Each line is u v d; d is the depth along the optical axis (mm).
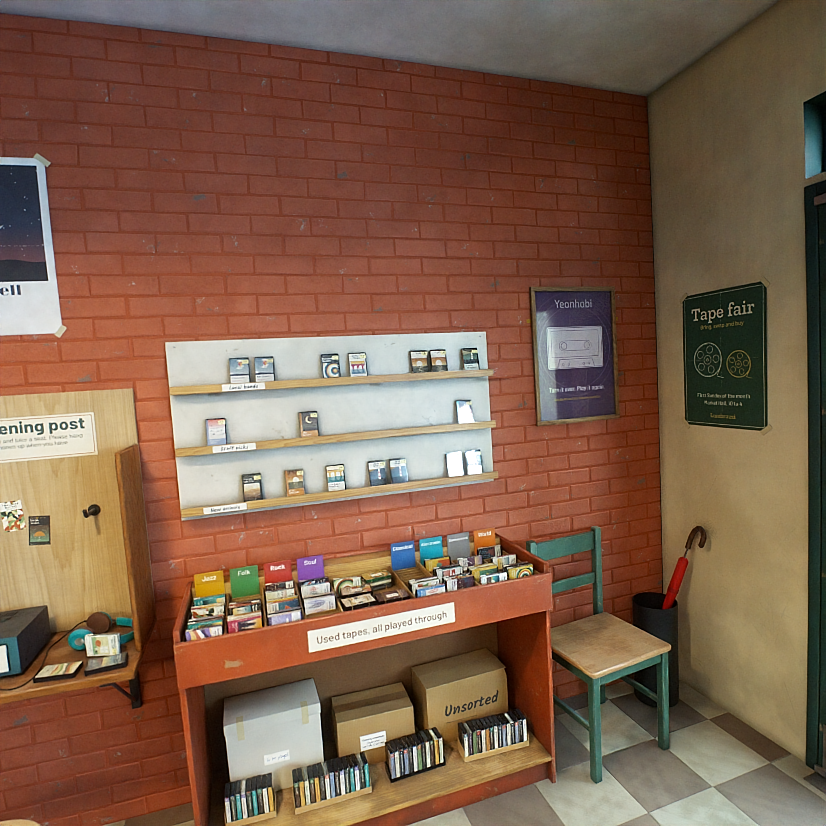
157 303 1886
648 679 2415
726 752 2093
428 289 2208
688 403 2432
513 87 2290
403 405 2181
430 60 2135
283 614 1662
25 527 1768
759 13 1932
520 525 2403
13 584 1765
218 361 1946
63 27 1748
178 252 1901
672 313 2482
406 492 2220
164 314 1895
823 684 1909
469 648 2335
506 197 2300
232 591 1926
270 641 1616
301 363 2042
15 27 1706
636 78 2350
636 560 2618
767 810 1799
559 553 2330
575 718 2074
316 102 2027
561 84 2360
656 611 2371
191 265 1918
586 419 2465
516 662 2212
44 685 1471
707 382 2320
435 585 1826
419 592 1803
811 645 1941
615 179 2475
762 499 2109
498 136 2279
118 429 1846
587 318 2453
